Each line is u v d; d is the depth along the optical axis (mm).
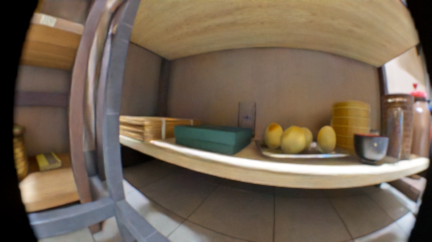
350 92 511
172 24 489
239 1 363
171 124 544
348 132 342
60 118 264
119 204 195
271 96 702
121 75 212
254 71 734
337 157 272
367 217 213
